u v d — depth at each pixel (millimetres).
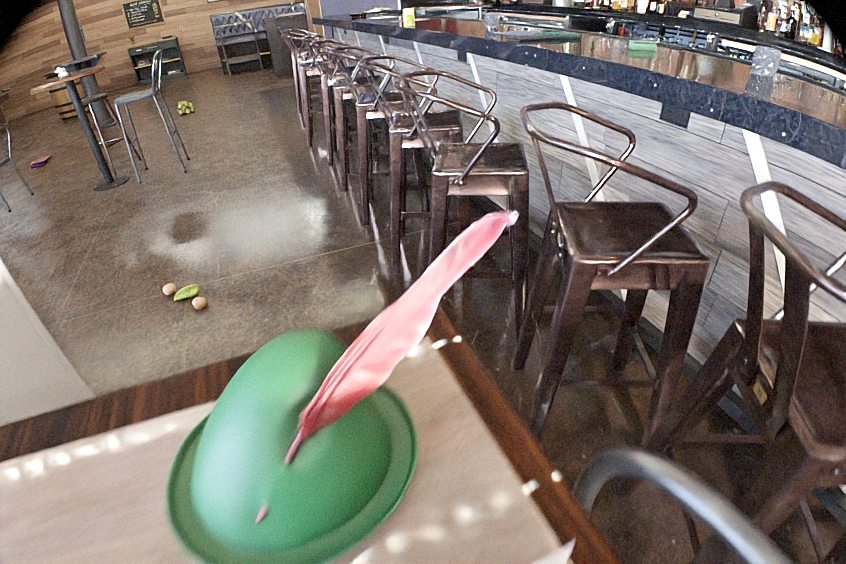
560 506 374
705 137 1298
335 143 3993
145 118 6256
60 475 414
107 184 3868
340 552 341
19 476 412
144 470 419
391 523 369
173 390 510
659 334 1539
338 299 2186
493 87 2381
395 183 2050
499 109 2395
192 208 3235
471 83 1601
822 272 440
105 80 9657
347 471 356
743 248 1289
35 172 4653
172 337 2025
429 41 2416
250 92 7001
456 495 386
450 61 2756
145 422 469
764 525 662
